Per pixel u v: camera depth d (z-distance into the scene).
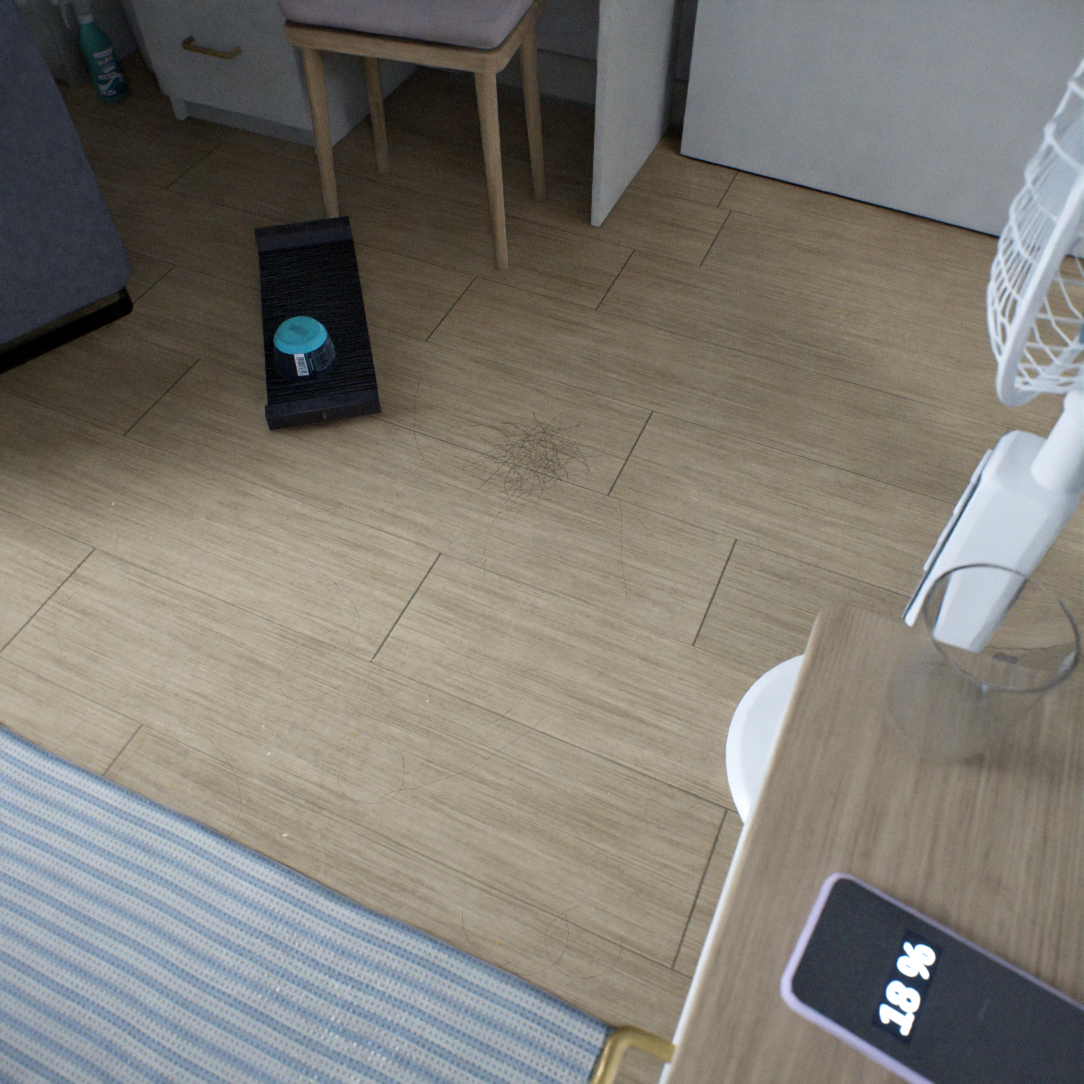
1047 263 0.410
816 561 1.300
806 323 1.606
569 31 1.961
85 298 1.481
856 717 0.540
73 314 1.626
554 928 1.005
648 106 1.813
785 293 1.655
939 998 0.441
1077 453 0.645
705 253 1.726
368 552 1.311
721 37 1.709
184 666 1.201
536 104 1.671
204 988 0.965
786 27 1.646
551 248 1.736
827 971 0.449
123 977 0.972
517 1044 0.932
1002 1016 0.436
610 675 1.192
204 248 1.739
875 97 1.664
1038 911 0.474
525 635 1.228
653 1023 0.948
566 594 1.267
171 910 1.013
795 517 1.347
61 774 1.105
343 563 1.299
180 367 1.542
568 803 1.089
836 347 1.569
